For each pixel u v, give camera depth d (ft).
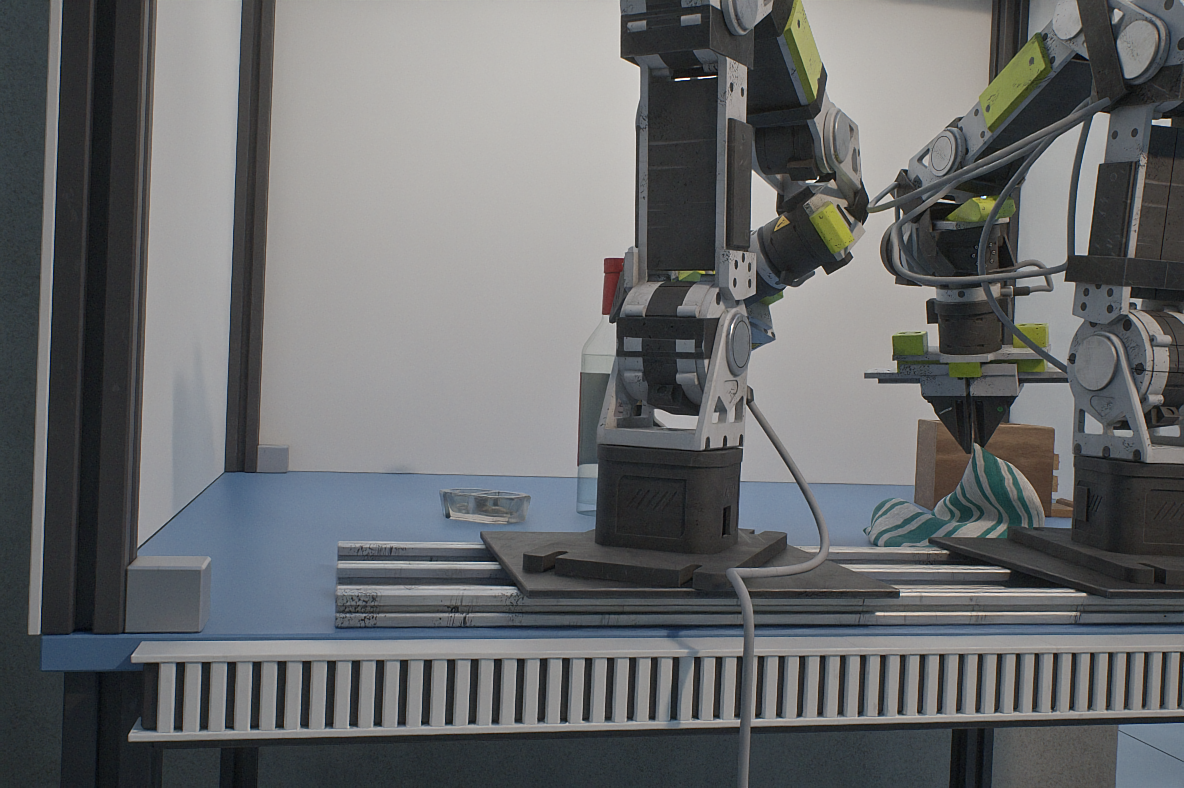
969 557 2.978
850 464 5.664
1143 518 2.658
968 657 2.206
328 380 5.125
